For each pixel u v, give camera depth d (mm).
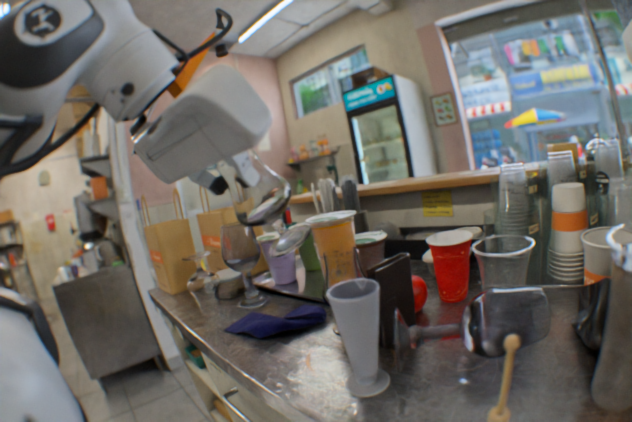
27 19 85
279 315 519
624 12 222
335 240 511
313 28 3434
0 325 75
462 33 2479
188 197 3282
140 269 1624
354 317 256
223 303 617
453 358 290
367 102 2567
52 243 3797
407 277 371
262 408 359
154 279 1791
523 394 190
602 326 178
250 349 405
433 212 799
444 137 2752
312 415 249
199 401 1331
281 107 4278
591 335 185
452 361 285
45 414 61
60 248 3919
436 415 210
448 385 247
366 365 271
